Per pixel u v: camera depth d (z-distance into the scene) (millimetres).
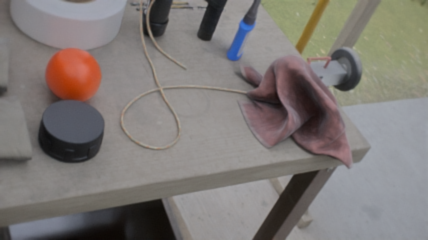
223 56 877
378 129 2217
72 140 617
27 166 616
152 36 834
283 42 961
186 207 1646
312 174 880
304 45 1337
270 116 788
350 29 1504
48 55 755
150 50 831
